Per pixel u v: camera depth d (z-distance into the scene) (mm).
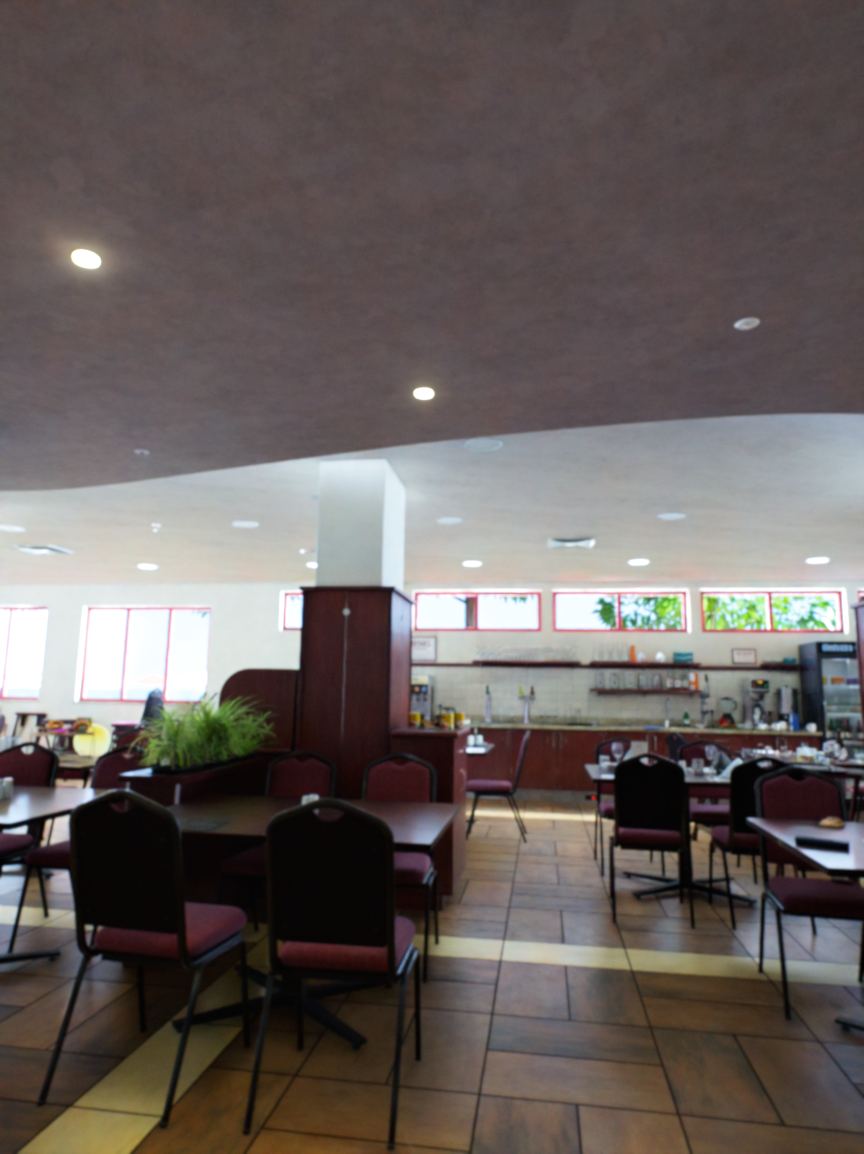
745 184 1923
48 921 4013
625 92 1637
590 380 3133
